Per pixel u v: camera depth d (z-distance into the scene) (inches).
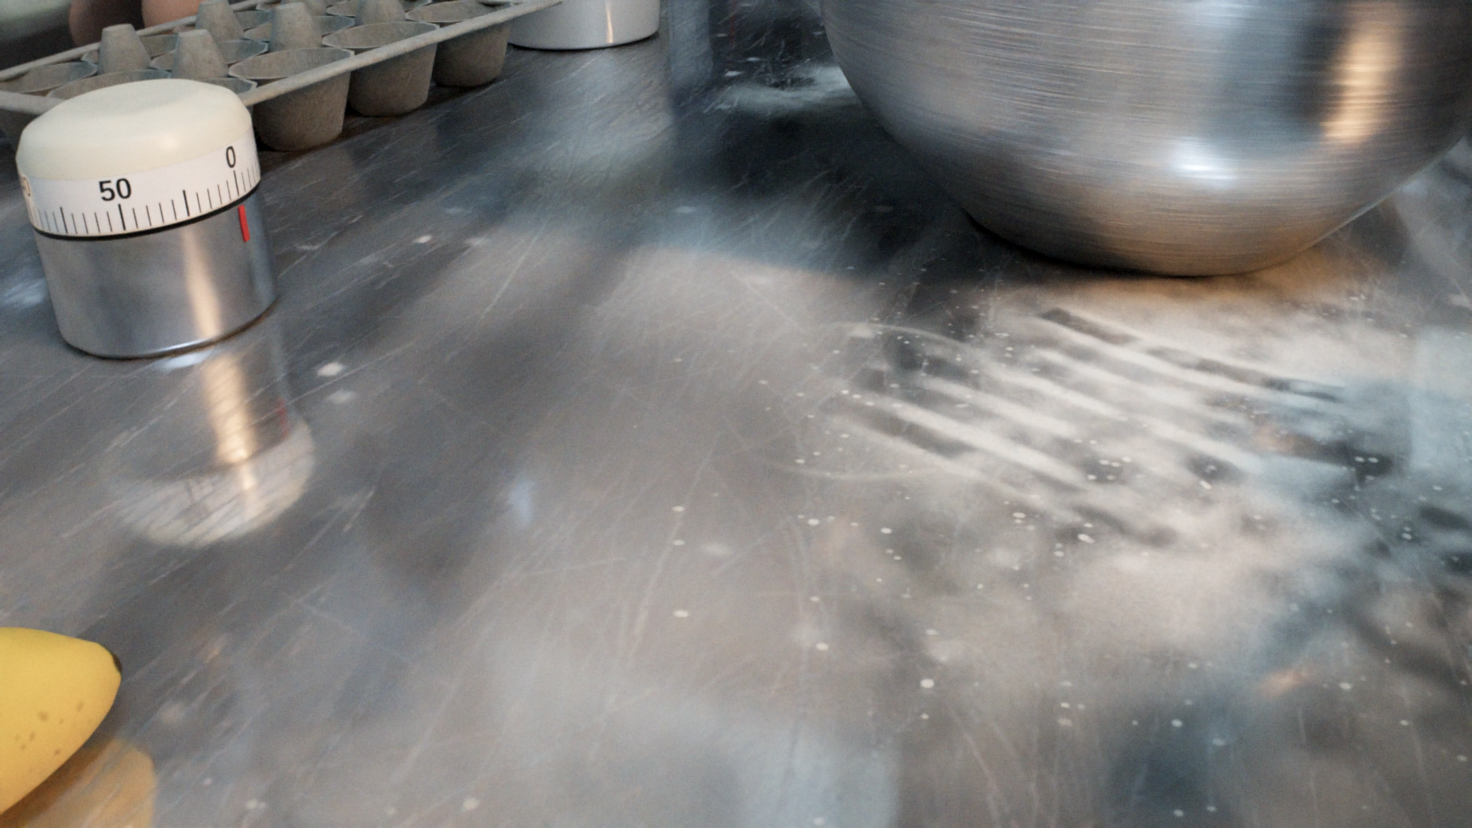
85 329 12.03
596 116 19.50
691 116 19.36
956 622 8.37
